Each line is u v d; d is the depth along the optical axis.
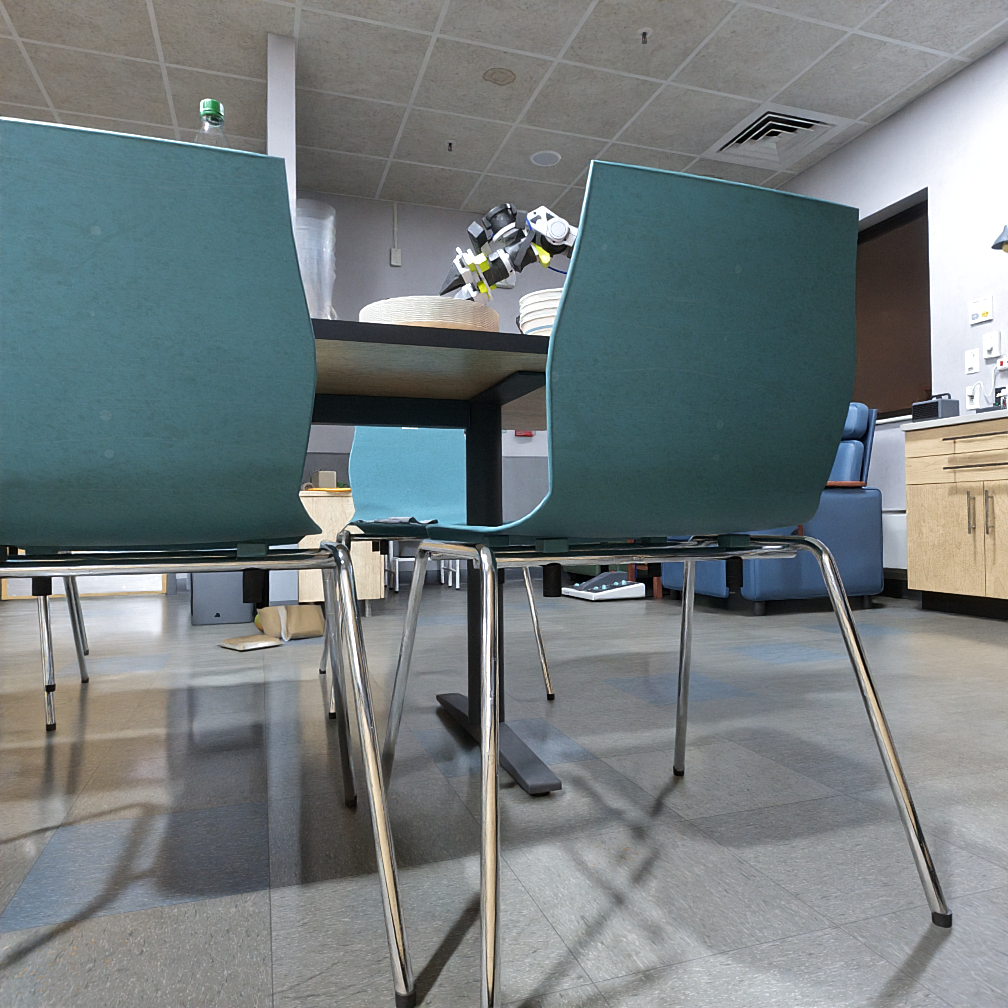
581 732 1.571
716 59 3.548
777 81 3.733
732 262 0.743
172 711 1.779
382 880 0.714
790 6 3.185
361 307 5.018
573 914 0.852
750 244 0.746
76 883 0.937
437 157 4.482
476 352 1.071
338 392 1.397
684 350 0.744
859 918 0.837
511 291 5.371
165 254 0.651
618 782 1.273
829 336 0.810
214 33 3.320
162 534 0.732
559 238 1.540
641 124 4.132
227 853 1.017
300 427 0.722
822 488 0.861
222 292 0.672
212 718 1.712
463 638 2.814
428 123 4.096
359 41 3.387
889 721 1.630
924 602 3.534
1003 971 0.738
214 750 1.473
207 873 0.960
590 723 1.638
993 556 3.106
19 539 0.704
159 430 0.678
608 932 0.814
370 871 0.961
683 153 4.463
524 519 0.765
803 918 0.838
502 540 1.019
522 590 4.644
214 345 0.678
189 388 0.678
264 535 0.786
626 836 1.058
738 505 0.822
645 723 1.634
